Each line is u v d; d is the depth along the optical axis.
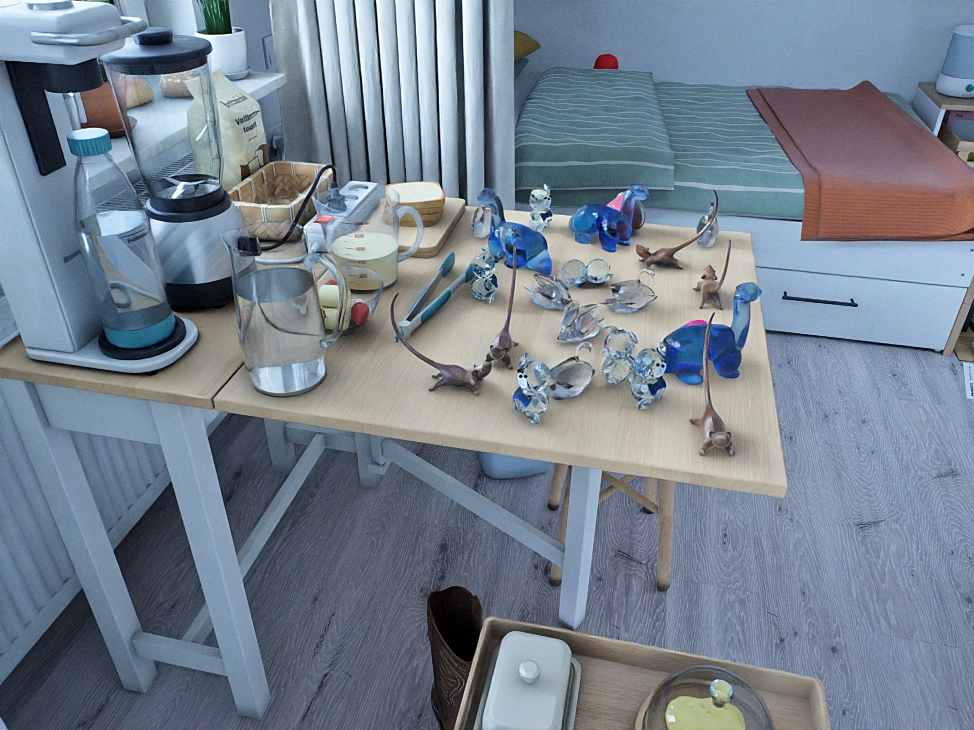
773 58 3.447
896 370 2.386
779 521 1.840
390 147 1.925
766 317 2.521
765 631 1.578
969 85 3.053
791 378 2.345
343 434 1.867
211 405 0.983
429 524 1.825
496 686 0.895
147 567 1.709
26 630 1.353
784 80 3.484
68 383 1.019
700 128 2.717
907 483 1.955
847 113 2.847
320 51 1.847
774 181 2.308
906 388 2.305
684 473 0.873
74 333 1.021
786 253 2.392
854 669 1.506
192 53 0.991
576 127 2.611
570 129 2.571
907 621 1.601
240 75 1.811
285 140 1.980
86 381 1.009
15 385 1.063
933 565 1.729
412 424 0.935
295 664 1.507
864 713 1.428
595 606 1.628
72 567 1.451
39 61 0.819
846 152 2.473
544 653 0.932
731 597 1.650
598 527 1.820
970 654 1.536
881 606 1.633
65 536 1.229
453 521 1.833
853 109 2.891
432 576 1.693
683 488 1.934
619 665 0.988
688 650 1.539
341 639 1.556
